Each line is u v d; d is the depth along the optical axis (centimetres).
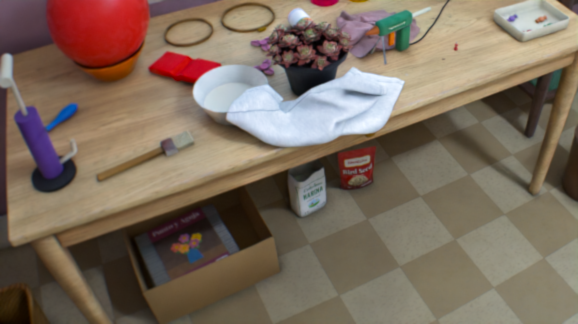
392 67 139.9
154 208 108.7
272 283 168.5
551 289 174.2
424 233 189.7
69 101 119.4
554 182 213.4
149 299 142.3
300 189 181.4
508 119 241.8
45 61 130.6
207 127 117.2
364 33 147.7
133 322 151.0
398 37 143.0
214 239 168.4
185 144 110.8
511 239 190.0
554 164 221.4
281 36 121.0
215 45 141.8
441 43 150.4
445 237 189.0
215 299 160.1
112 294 157.4
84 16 108.1
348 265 176.8
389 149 221.6
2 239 161.0
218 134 115.8
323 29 124.5
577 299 171.4
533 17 165.4
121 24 113.7
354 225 190.1
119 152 108.6
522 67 146.2
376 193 202.6
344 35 123.9
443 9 165.3
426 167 215.2
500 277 177.1
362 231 188.3
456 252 184.2
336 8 161.1
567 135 236.2
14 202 94.5
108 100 121.1
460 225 193.6
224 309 159.1
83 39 110.0
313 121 116.4
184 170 106.7
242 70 125.4
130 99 122.1
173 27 147.2
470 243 187.6
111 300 155.7
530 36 154.1
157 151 108.6
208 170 107.4
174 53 134.1
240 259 156.6
